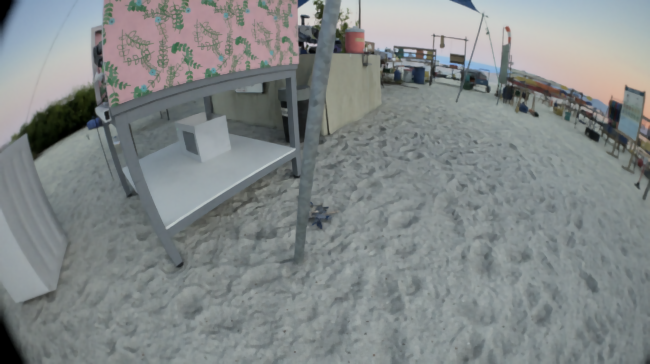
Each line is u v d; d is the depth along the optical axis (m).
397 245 1.092
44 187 1.354
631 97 1.513
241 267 0.955
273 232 1.176
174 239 1.063
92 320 0.467
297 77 2.351
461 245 1.057
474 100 5.250
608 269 0.605
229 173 1.250
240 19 0.872
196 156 1.386
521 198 1.386
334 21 0.460
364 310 0.786
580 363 0.288
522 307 0.667
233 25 0.857
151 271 0.841
